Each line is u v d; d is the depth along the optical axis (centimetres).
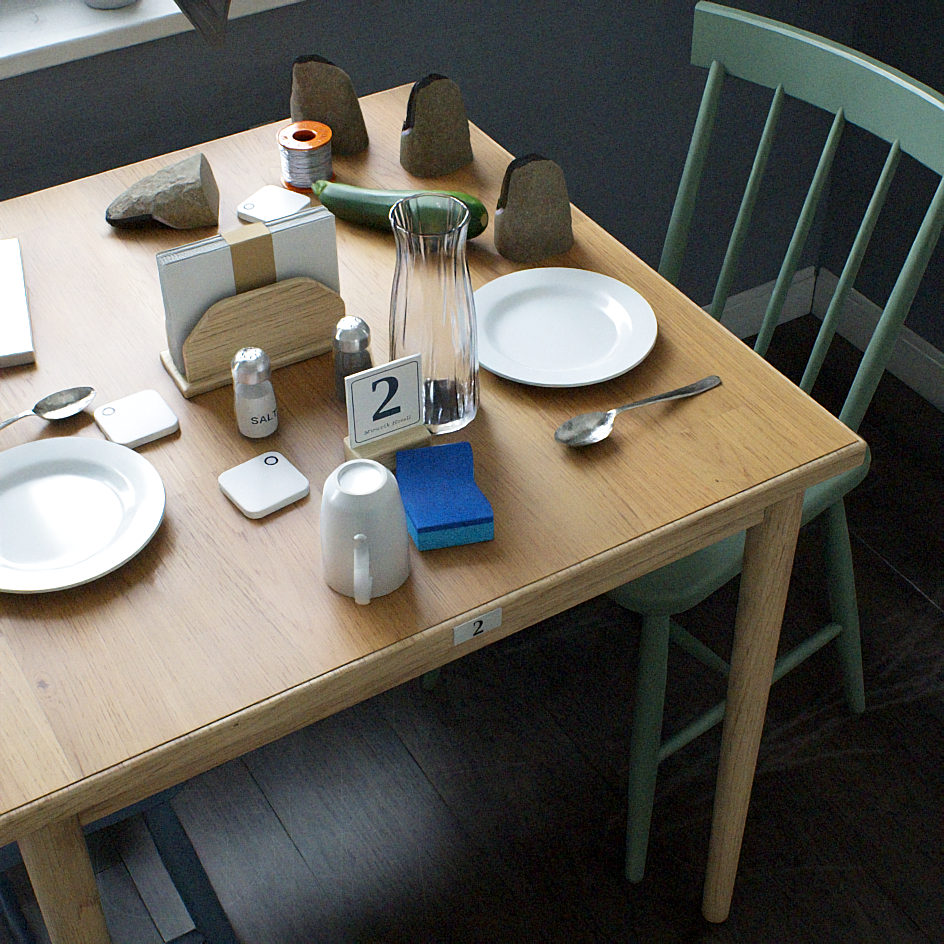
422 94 169.9
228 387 148.0
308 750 209.8
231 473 137.3
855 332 272.7
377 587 126.3
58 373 150.2
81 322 156.3
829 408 261.5
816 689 216.0
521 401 145.6
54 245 166.9
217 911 167.3
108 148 194.4
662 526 132.8
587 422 142.1
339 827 200.4
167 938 188.7
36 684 120.8
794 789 203.4
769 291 273.3
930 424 258.0
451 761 207.9
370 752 209.3
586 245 165.0
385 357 151.1
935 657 219.9
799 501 145.2
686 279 261.9
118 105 191.8
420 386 136.5
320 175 173.4
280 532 133.0
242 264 143.8
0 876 174.3
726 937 187.4
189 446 141.7
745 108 246.6
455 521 129.6
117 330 155.2
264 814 202.1
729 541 172.3
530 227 160.3
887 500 244.4
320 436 142.4
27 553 130.6
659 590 166.9
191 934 168.6
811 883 192.8
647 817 187.9
